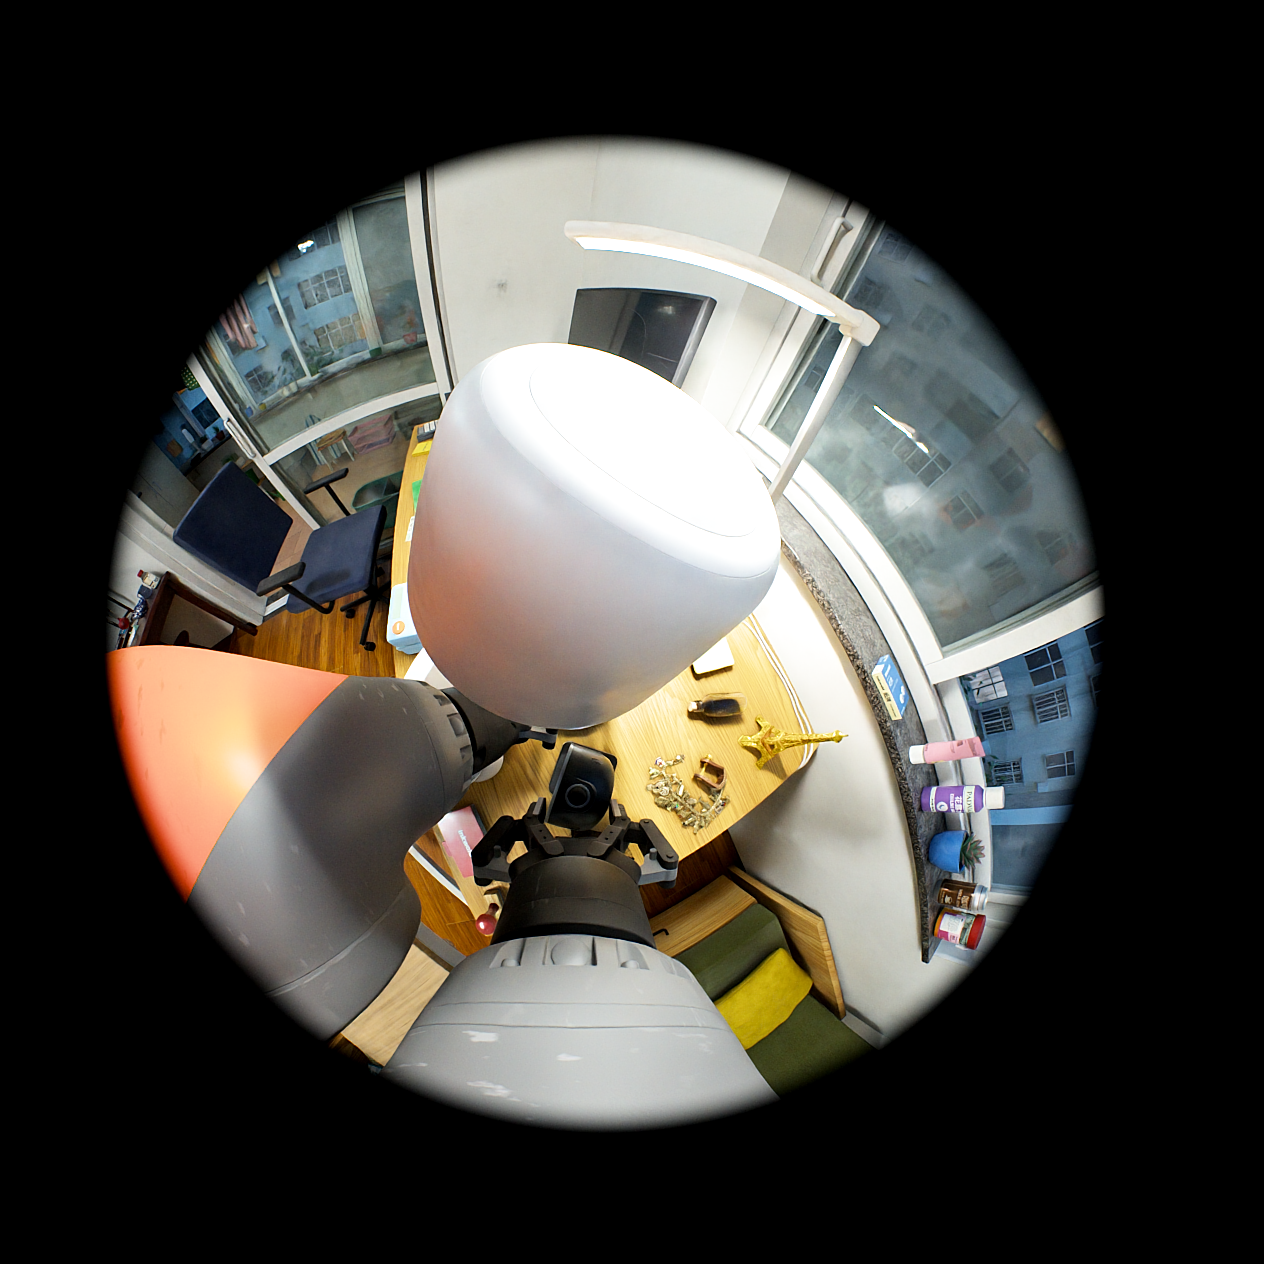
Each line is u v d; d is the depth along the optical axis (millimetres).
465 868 234
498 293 400
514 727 204
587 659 67
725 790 342
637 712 378
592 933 58
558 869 89
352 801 55
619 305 262
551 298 473
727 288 192
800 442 201
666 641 62
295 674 62
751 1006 233
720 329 261
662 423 65
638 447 54
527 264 332
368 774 67
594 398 54
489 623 64
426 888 641
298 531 1214
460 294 354
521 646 66
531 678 79
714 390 373
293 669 64
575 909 65
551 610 53
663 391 78
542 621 57
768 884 635
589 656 65
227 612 636
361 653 998
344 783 55
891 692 246
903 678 286
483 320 471
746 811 330
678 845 300
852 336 82
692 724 381
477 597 59
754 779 354
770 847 607
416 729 103
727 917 558
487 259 275
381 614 1098
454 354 542
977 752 124
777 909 516
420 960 140
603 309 296
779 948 363
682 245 59
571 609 52
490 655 75
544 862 96
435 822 103
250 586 410
